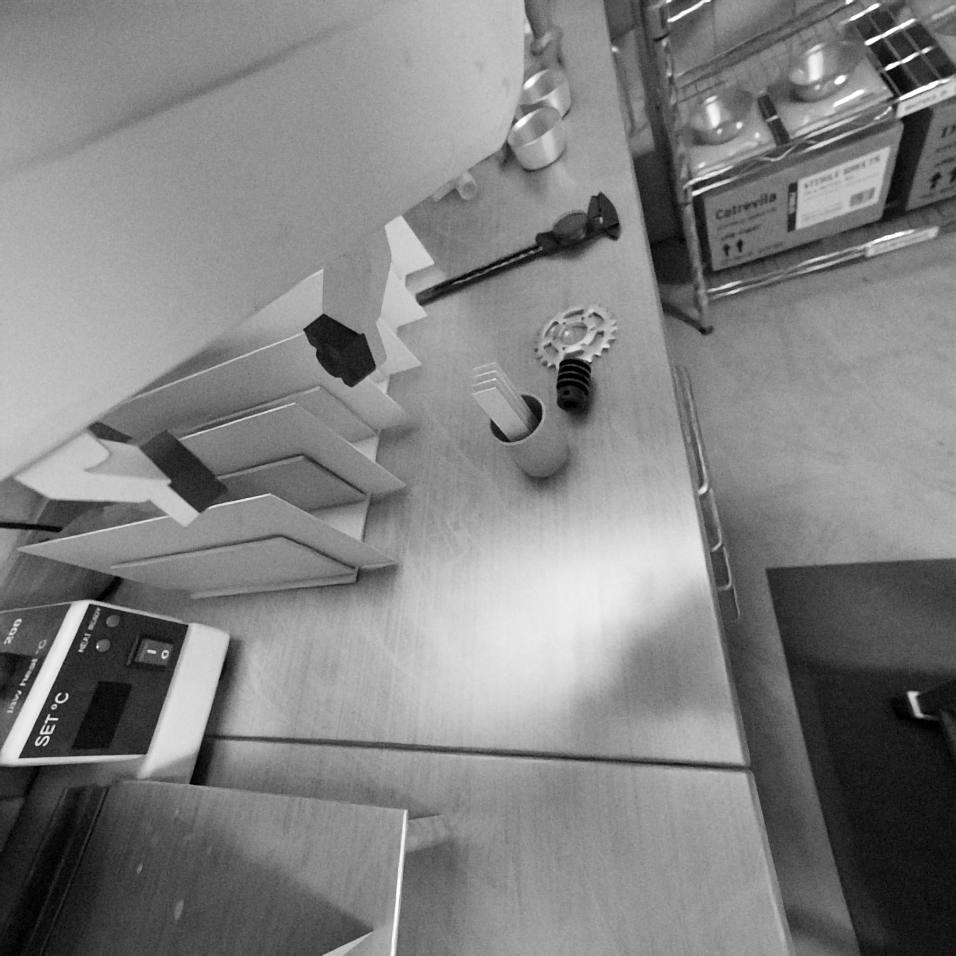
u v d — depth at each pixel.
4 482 0.529
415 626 0.369
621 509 0.340
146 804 0.326
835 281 1.323
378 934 0.232
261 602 0.450
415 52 0.108
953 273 1.202
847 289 1.298
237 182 0.093
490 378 0.313
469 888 0.277
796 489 1.131
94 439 0.103
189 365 0.509
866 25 1.178
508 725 0.307
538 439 0.338
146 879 0.300
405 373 0.509
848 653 0.955
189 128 0.084
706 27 1.180
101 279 0.084
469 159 0.135
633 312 0.414
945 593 0.936
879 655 0.935
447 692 0.334
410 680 0.350
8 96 0.070
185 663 0.389
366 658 0.374
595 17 0.680
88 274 0.083
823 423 1.171
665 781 0.260
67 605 0.340
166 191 0.085
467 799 0.298
